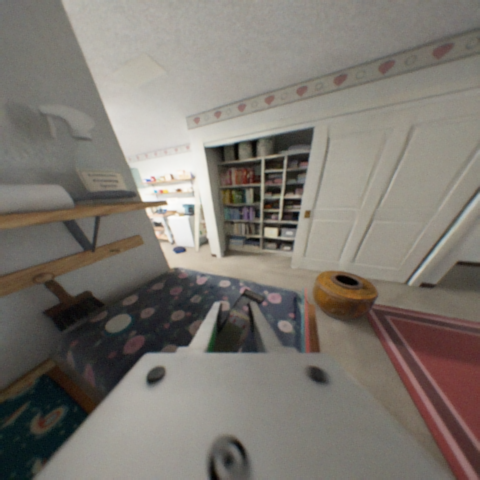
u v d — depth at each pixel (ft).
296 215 7.091
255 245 8.202
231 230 8.278
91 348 0.951
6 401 0.898
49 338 1.190
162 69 3.053
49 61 1.002
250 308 0.469
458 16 2.368
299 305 1.269
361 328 3.702
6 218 0.580
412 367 2.866
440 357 3.002
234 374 0.166
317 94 3.645
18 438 0.783
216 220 6.943
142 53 2.700
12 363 1.038
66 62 1.070
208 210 6.699
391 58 3.014
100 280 1.462
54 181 1.098
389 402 2.438
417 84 3.059
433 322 3.742
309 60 3.047
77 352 0.939
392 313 4.060
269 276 6.085
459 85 2.869
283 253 7.641
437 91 2.991
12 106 0.901
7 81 0.875
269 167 5.918
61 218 0.717
